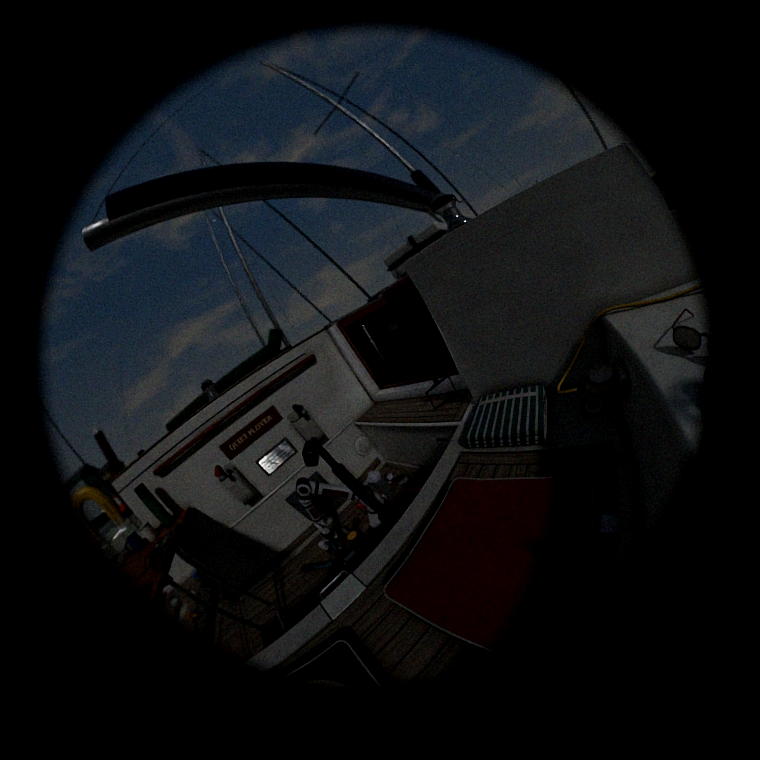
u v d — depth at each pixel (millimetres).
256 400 1045
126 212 283
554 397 515
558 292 406
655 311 148
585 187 192
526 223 371
